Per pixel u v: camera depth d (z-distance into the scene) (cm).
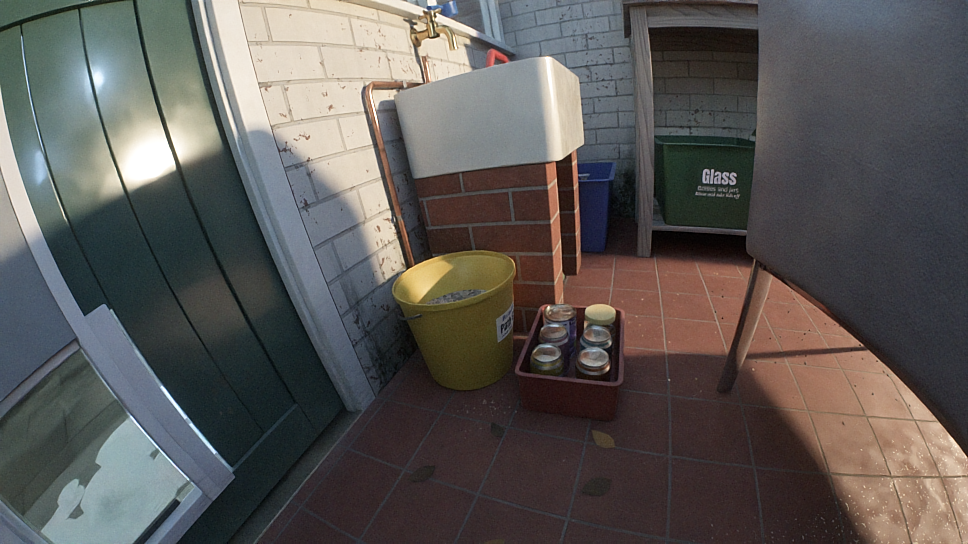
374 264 73.1
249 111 41.2
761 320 72.9
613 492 47.8
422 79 79.1
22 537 17.3
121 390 32.4
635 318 85.0
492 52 62.8
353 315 68.9
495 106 59.0
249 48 37.7
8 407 18.6
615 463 52.0
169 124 34.0
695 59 102.5
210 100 38.5
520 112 57.9
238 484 50.9
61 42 15.8
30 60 13.0
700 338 72.9
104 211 29.4
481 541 45.7
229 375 50.3
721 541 36.4
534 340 72.4
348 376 69.1
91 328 28.5
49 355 23.7
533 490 51.3
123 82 26.4
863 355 52.6
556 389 59.7
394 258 79.3
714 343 70.3
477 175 69.8
